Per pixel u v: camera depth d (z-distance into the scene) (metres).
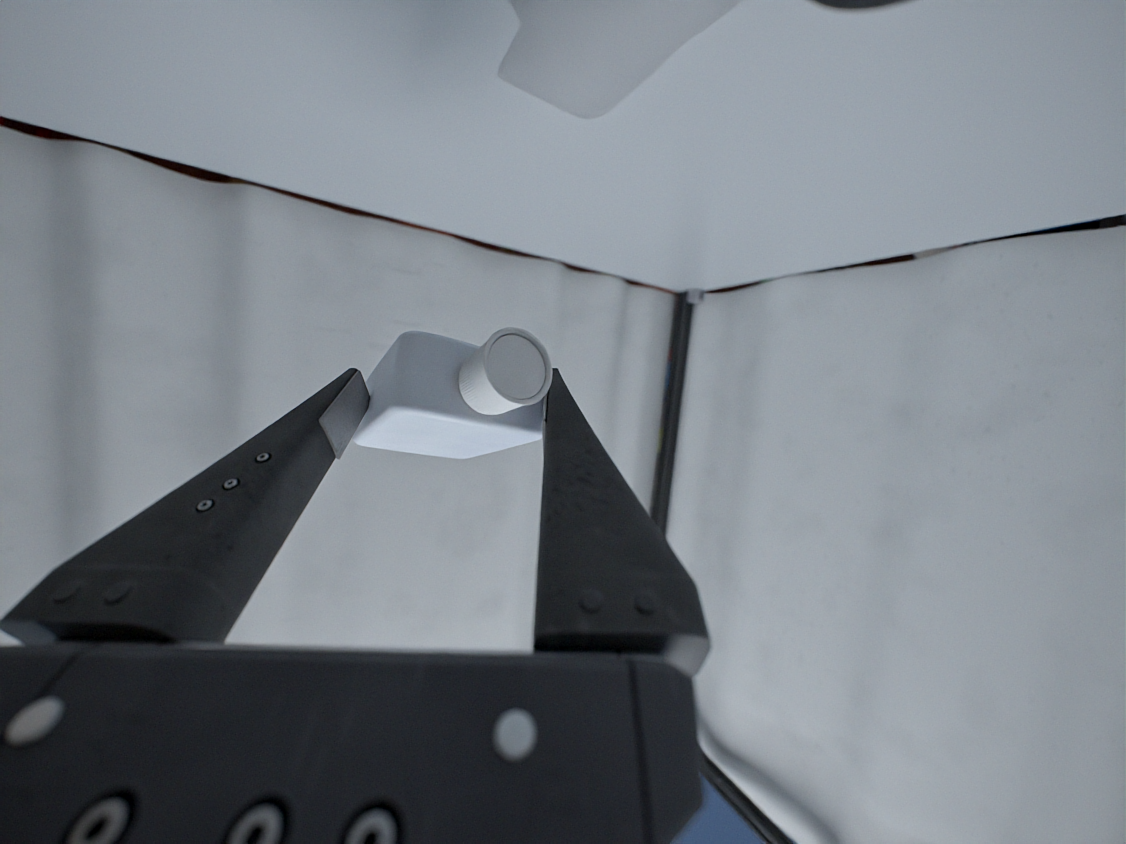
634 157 0.285
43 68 0.246
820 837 0.493
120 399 0.364
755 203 0.336
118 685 0.066
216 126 0.293
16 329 0.337
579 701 0.064
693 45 0.189
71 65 0.241
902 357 0.436
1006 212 0.315
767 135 0.249
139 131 0.309
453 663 0.068
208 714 0.063
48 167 0.336
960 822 0.388
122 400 0.365
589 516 0.100
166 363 0.387
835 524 0.487
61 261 0.343
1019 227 0.337
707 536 0.647
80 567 0.091
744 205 0.342
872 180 0.287
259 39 0.209
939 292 0.403
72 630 0.084
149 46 0.220
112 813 0.054
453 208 0.401
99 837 0.053
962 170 0.267
